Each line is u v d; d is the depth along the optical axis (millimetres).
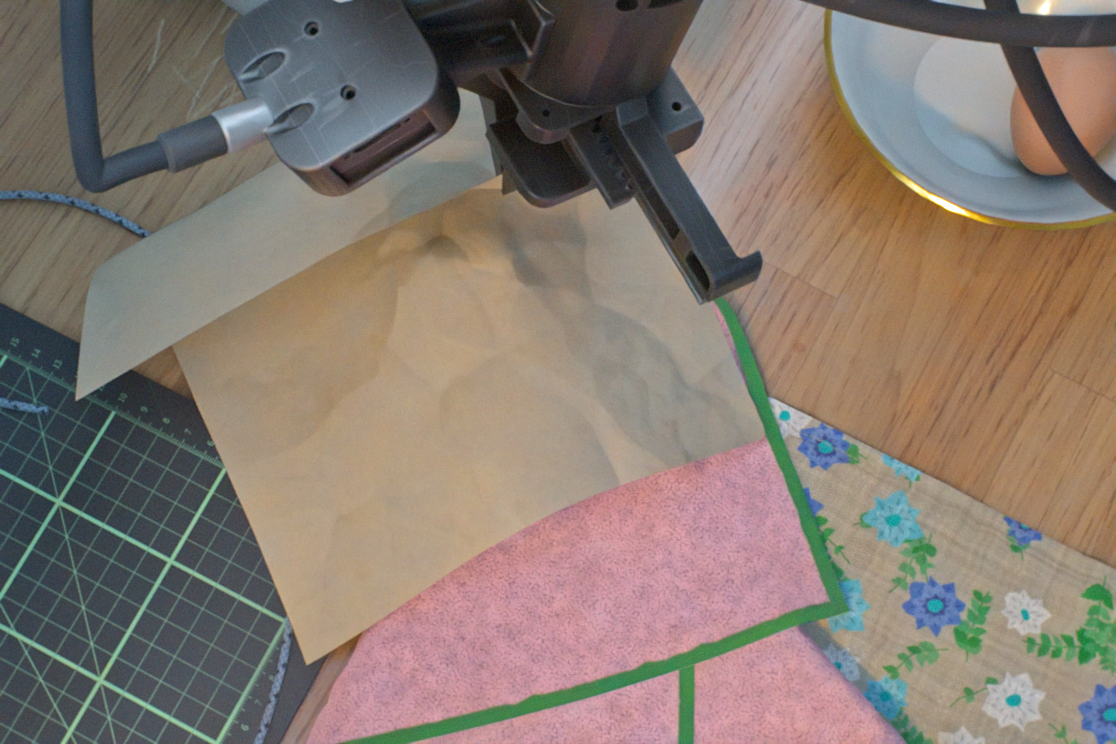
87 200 709
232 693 642
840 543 658
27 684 645
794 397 678
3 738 639
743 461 665
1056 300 689
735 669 638
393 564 631
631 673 637
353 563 640
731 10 732
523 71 473
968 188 684
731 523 651
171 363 687
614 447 629
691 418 652
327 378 658
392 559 632
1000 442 671
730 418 662
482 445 622
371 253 660
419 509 629
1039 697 638
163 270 635
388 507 636
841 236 699
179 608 653
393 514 634
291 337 672
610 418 633
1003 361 681
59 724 640
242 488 665
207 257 624
